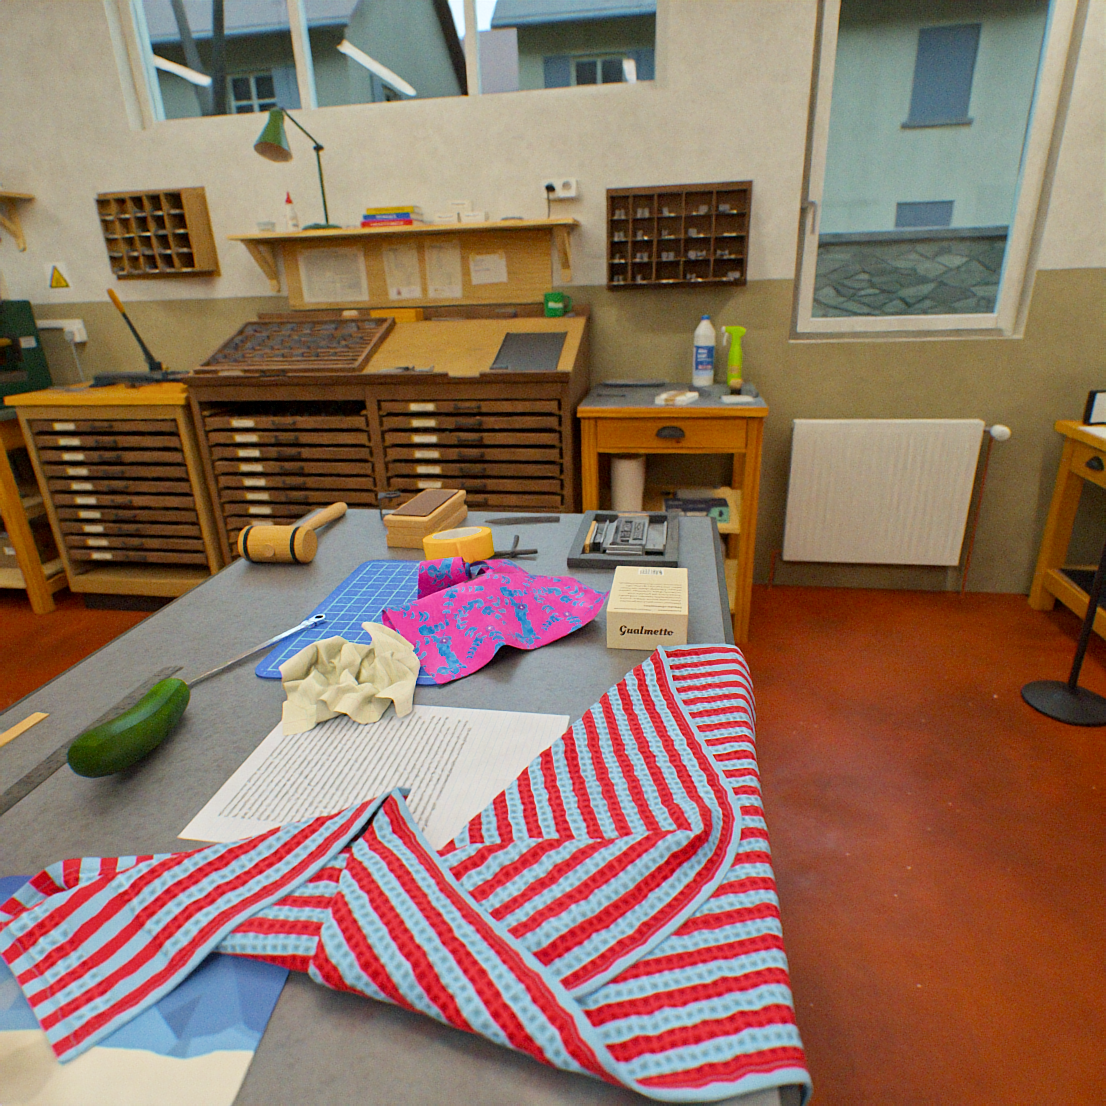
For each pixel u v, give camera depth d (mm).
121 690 801
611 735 680
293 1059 412
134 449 3012
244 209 2969
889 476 2841
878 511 2897
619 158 2668
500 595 900
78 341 3265
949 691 2334
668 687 756
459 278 2909
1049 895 1572
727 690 755
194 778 652
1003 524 2916
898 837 1746
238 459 2847
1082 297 2580
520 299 2900
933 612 2868
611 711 712
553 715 727
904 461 2809
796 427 2835
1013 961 1426
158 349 3264
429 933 448
